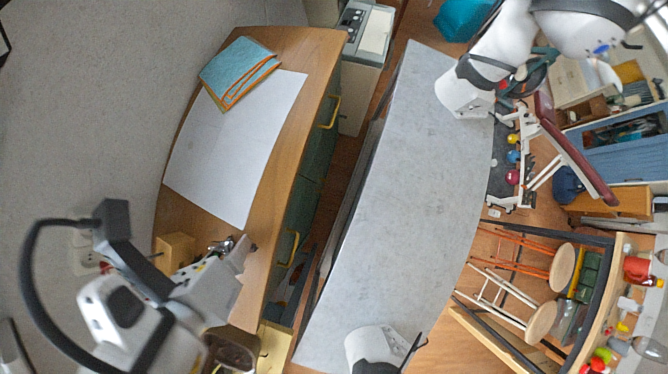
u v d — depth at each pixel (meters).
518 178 0.927
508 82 0.986
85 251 0.108
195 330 0.092
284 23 0.503
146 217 0.251
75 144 0.098
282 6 0.435
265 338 0.290
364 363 0.233
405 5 0.642
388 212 0.362
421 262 0.348
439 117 0.378
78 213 0.103
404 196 0.364
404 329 0.331
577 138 0.851
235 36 0.299
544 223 1.005
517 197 0.835
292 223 0.398
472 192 0.357
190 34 0.216
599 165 0.618
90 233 0.123
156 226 0.262
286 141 0.266
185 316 0.092
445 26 1.132
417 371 0.933
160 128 0.245
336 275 0.353
